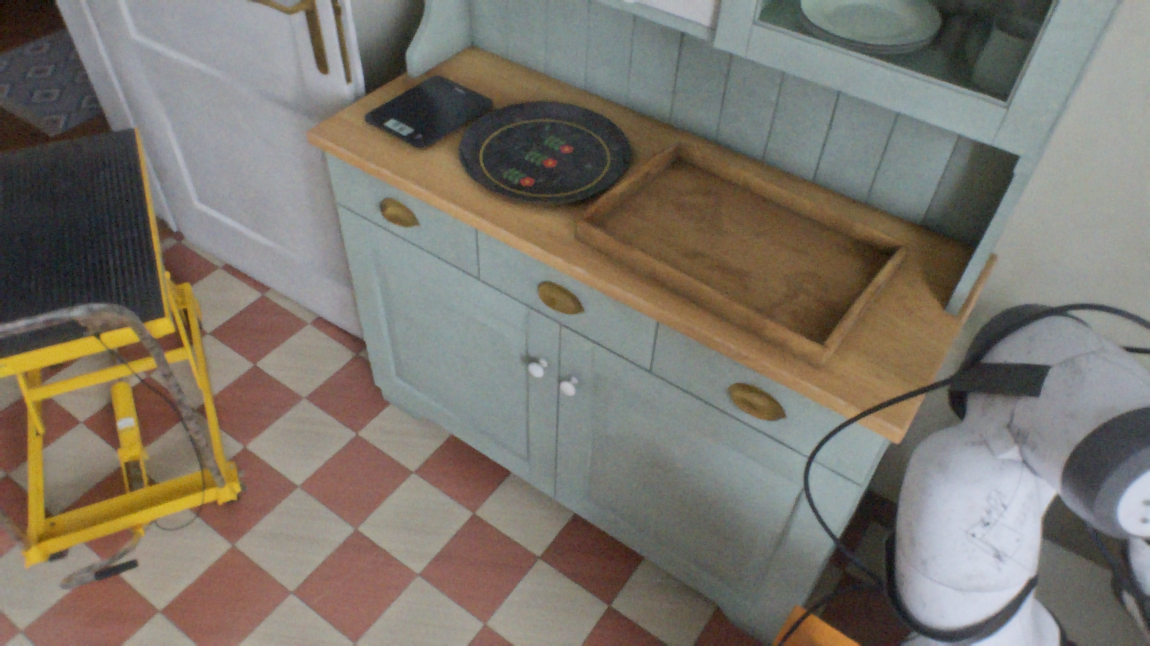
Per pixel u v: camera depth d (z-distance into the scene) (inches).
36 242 69.72
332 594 75.67
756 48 46.39
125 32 84.67
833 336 49.57
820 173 62.00
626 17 64.00
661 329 55.47
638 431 64.27
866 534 81.64
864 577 78.50
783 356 50.73
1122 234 53.22
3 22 144.84
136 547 78.25
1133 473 22.05
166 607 74.38
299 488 83.14
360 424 88.74
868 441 50.27
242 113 81.53
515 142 64.99
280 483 83.45
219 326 97.75
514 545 79.59
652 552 74.16
